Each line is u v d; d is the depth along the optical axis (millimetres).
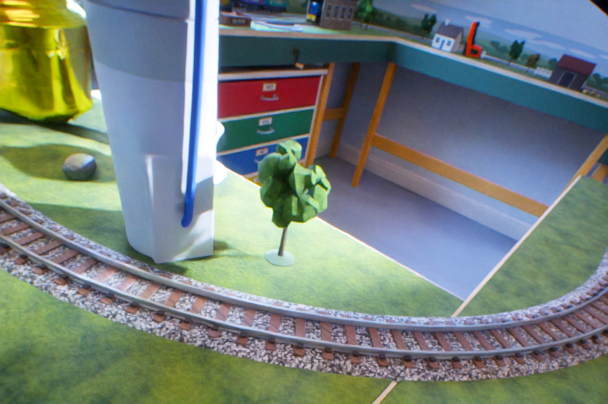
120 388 245
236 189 470
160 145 267
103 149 487
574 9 1844
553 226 560
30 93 451
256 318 307
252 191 473
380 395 279
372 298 358
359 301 351
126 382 249
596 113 1722
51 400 231
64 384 240
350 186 2741
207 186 306
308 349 292
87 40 463
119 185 308
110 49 228
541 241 515
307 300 339
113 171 450
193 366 267
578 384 323
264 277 352
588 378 330
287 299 335
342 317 314
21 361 246
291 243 402
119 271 319
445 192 2717
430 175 2732
